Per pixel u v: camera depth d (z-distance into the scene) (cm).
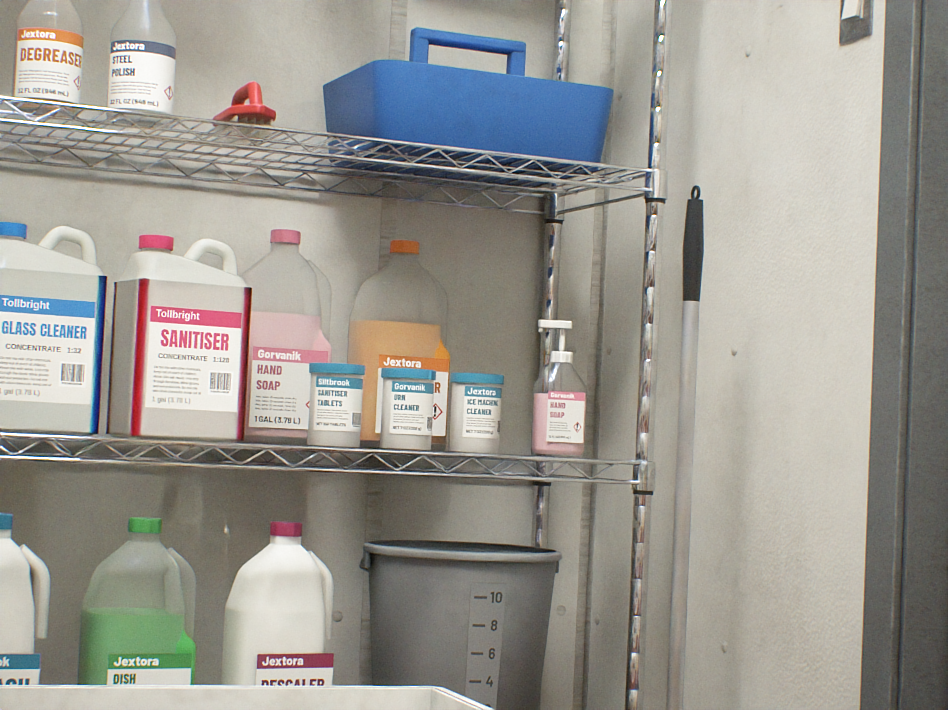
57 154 266.2
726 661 257.4
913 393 223.3
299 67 280.5
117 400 248.2
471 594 255.3
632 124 292.5
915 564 222.7
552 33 297.0
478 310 290.8
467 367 289.8
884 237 228.0
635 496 261.6
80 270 241.7
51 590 264.2
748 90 261.4
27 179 264.5
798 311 246.4
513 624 257.8
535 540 290.7
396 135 254.0
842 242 238.2
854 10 236.7
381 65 253.5
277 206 278.6
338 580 280.8
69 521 265.5
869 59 235.2
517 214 293.8
